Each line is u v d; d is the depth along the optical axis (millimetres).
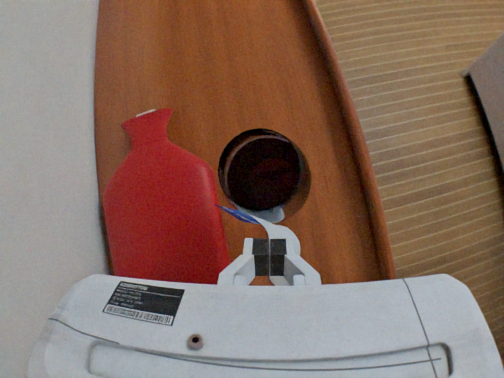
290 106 426
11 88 302
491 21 1238
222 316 105
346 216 389
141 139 422
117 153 471
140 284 121
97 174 474
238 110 440
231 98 445
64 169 397
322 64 427
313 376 82
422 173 1226
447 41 1280
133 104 479
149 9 510
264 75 441
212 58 463
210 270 363
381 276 367
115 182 405
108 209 404
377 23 1368
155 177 388
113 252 395
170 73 474
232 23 467
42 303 288
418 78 1288
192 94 459
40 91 362
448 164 1205
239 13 468
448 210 1177
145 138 421
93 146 486
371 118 1308
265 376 83
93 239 430
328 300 110
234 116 440
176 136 453
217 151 437
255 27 458
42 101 365
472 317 89
